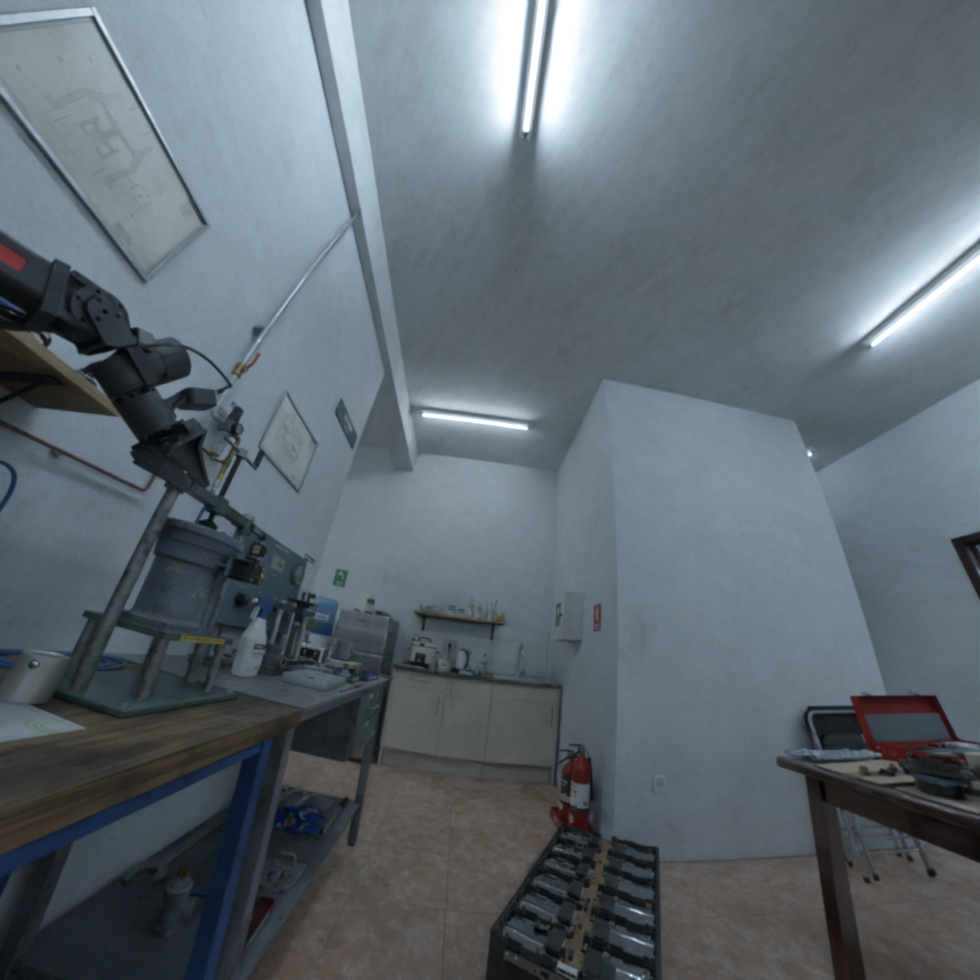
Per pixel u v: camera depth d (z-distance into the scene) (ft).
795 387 8.562
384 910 3.257
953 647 6.876
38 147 1.459
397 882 3.777
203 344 3.051
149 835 2.709
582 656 8.254
